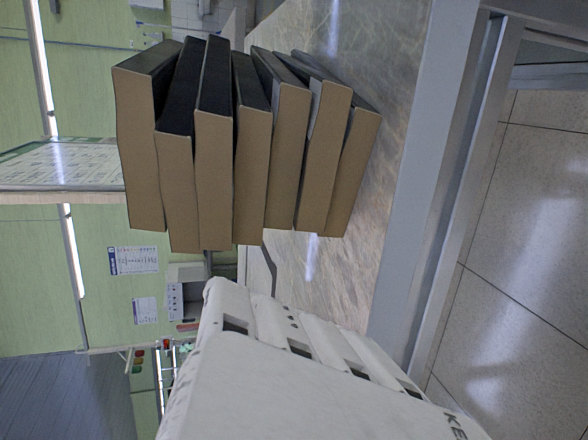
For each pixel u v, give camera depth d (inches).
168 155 7.86
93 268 223.02
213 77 8.80
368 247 9.54
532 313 36.68
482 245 43.11
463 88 8.12
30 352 232.30
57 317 228.48
